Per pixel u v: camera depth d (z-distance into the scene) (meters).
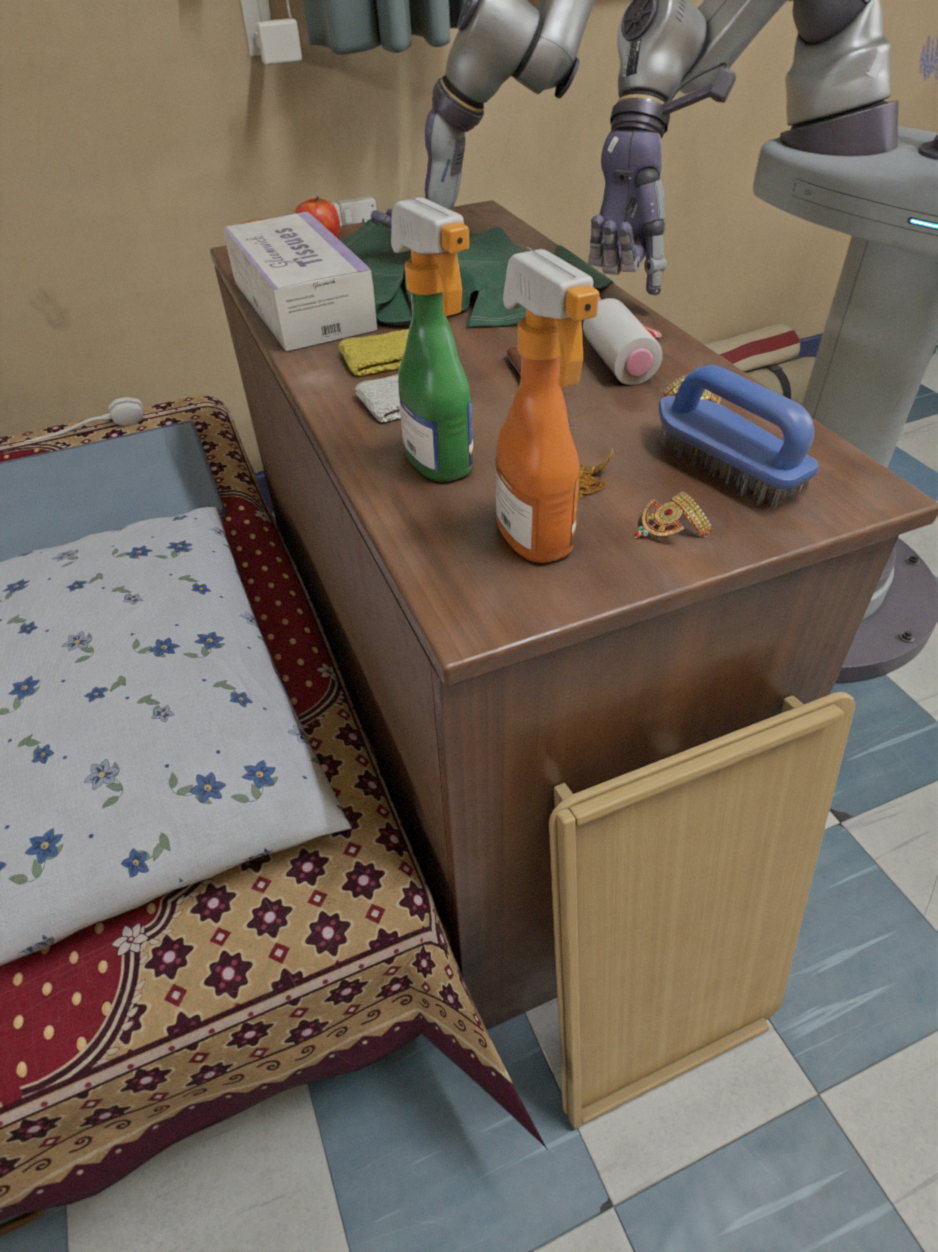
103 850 0.741
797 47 1.200
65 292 1.520
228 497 1.308
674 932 0.881
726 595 0.669
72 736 0.806
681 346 0.915
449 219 0.580
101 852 0.740
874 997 1.124
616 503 0.705
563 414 0.583
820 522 0.677
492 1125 1.027
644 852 0.777
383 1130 1.027
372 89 1.506
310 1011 0.794
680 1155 0.998
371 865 0.828
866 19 1.125
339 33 1.275
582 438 0.783
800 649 0.775
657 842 0.777
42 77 1.316
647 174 0.902
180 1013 0.739
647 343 0.825
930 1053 1.072
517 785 0.731
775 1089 1.047
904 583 1.658
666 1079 1.042
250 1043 0.783
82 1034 0.723
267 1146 1.019
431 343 0.662
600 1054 0.965
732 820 0.808
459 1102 1.046
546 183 1.745
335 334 0.950
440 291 0.639
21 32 1.273
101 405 1.676
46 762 0.790
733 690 0.775
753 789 0.793
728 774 0.763
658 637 0.669
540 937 0.975
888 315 1.237
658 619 0.653
